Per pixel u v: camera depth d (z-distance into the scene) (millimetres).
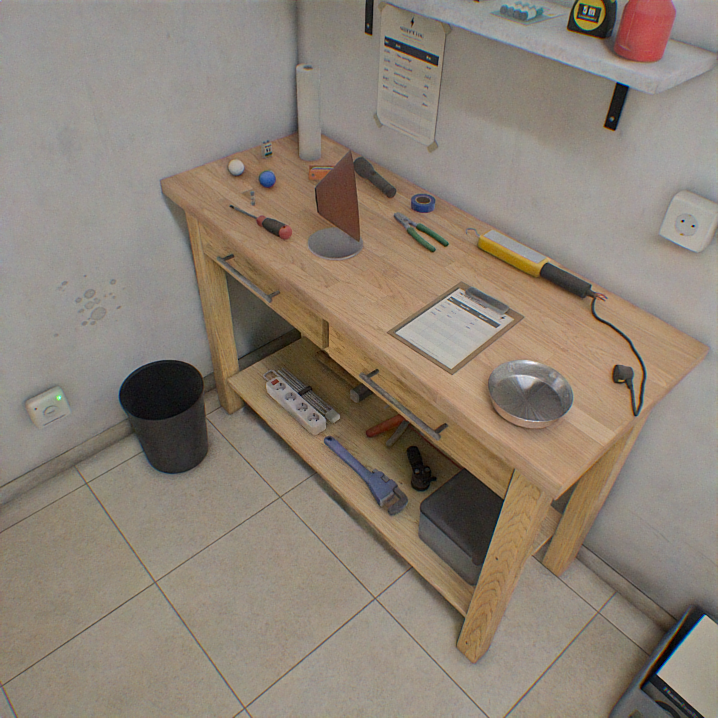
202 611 1794
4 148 1467
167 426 1935
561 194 1405
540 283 1435
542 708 1629
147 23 1532
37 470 2042
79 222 1693
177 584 1849
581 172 1343
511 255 1461
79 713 1592
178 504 2043
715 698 1419
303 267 1456
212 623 1770
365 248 1516
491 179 1536
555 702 1640
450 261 1487
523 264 1448
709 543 1527
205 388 2376
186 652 1711
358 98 1759
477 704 1634
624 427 1138
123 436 2222
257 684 1657
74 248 1724
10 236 1587
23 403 1879
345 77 1760
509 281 1437
